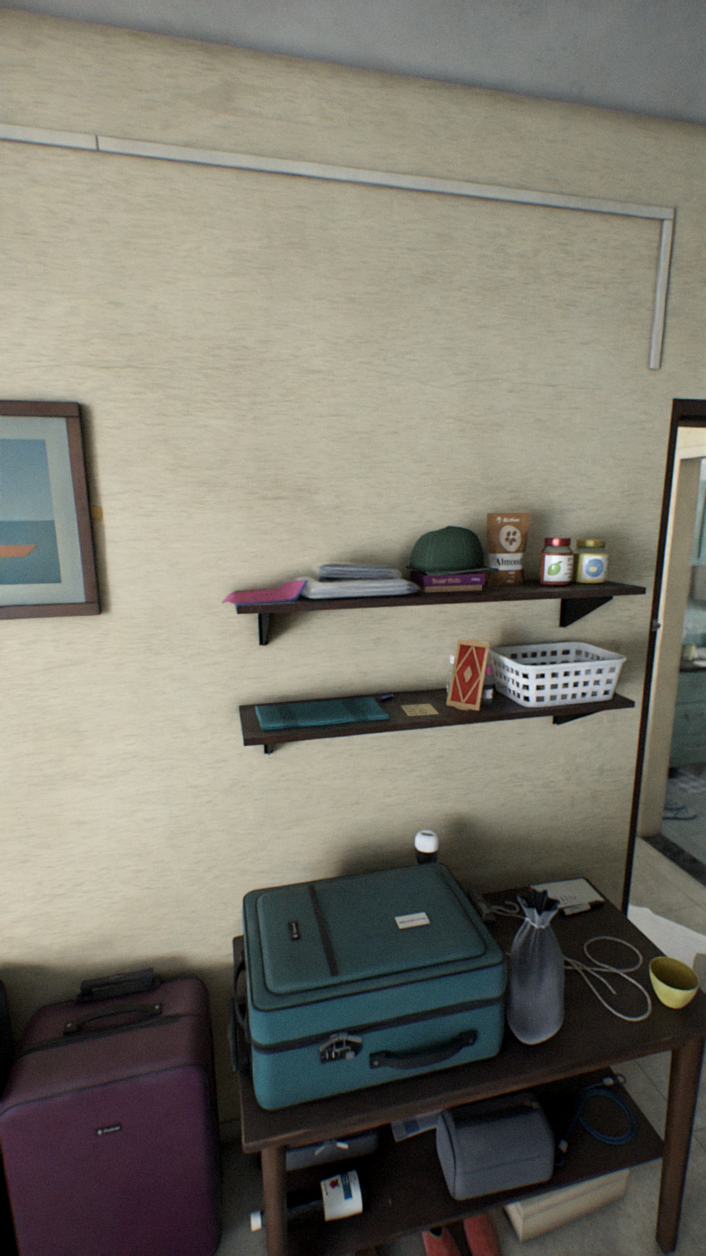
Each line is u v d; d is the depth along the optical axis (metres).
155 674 1.391
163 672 1.394
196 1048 1.313
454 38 1.158
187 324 1.255
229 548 1.371
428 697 1.500
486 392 1.439
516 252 1.387
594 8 1.092
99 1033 1.345
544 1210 1.469
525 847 1.751
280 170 1.228
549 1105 1.553
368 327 1.343
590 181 1.393
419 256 1.338
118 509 1.298
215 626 1.401
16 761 1.357
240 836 1.527
